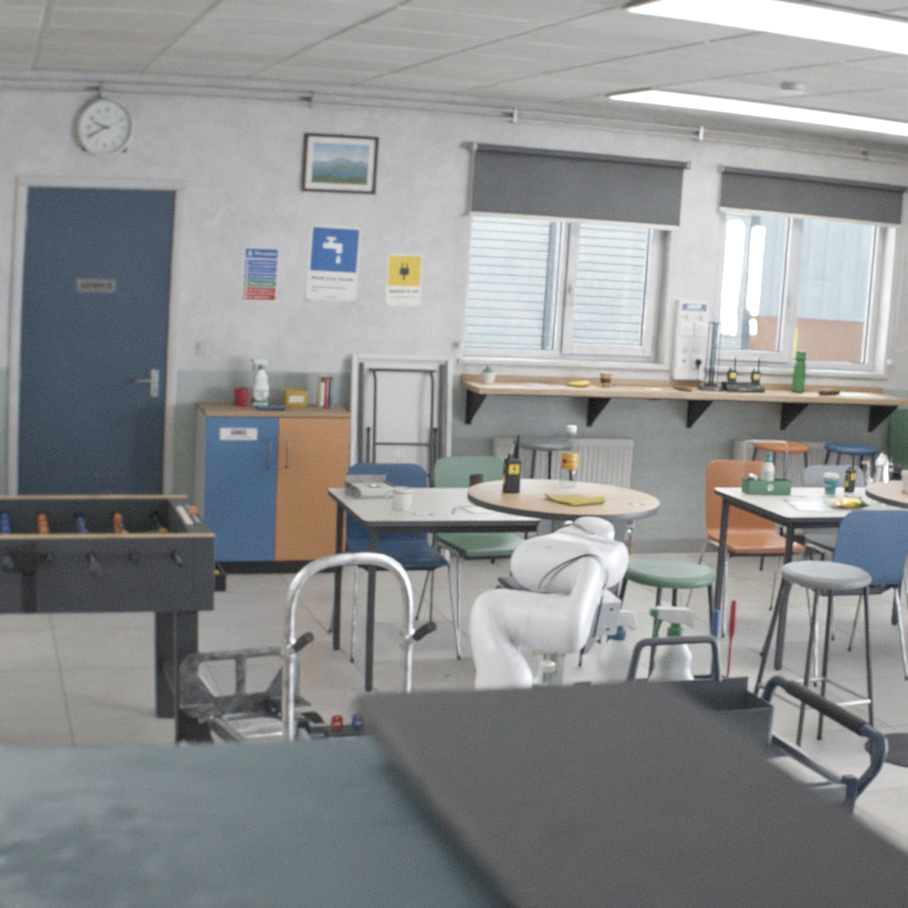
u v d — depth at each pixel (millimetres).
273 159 8192
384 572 8535
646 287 9425
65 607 4873
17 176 7601
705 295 9463
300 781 311
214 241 8141
